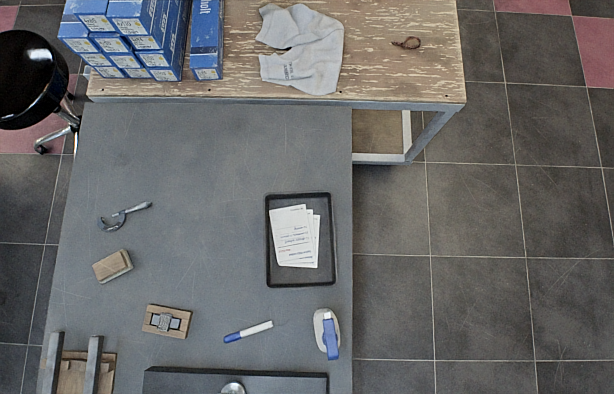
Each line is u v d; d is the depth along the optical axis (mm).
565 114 1947
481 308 1714
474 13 2103
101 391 902
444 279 1748
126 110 1097
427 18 1177
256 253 993
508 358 1659
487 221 1812
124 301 965
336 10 1186
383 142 1713
